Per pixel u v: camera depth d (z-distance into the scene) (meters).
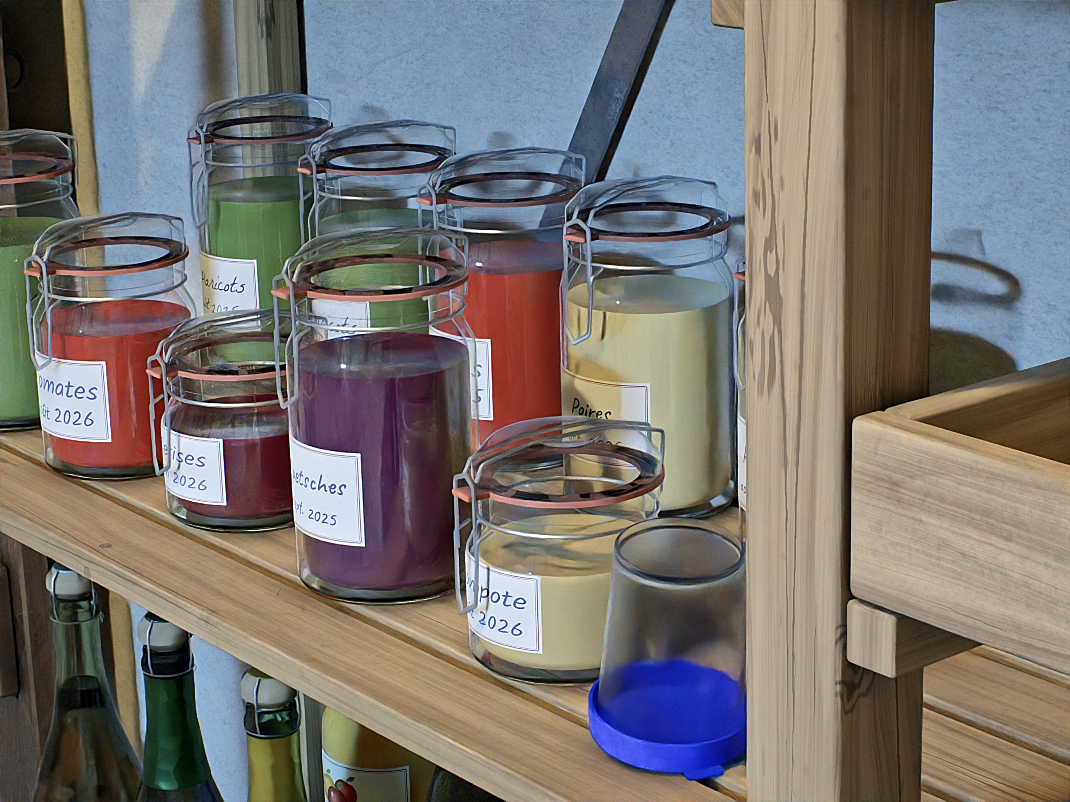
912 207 0.799
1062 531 0.734
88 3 2.103
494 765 1.116
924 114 0.794
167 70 2.020
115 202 2.134
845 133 0.774
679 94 1.533
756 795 0.867
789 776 0.851
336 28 1.816
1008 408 0.823
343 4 1.802
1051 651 0.747
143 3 2.030
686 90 1.528
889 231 0.795
